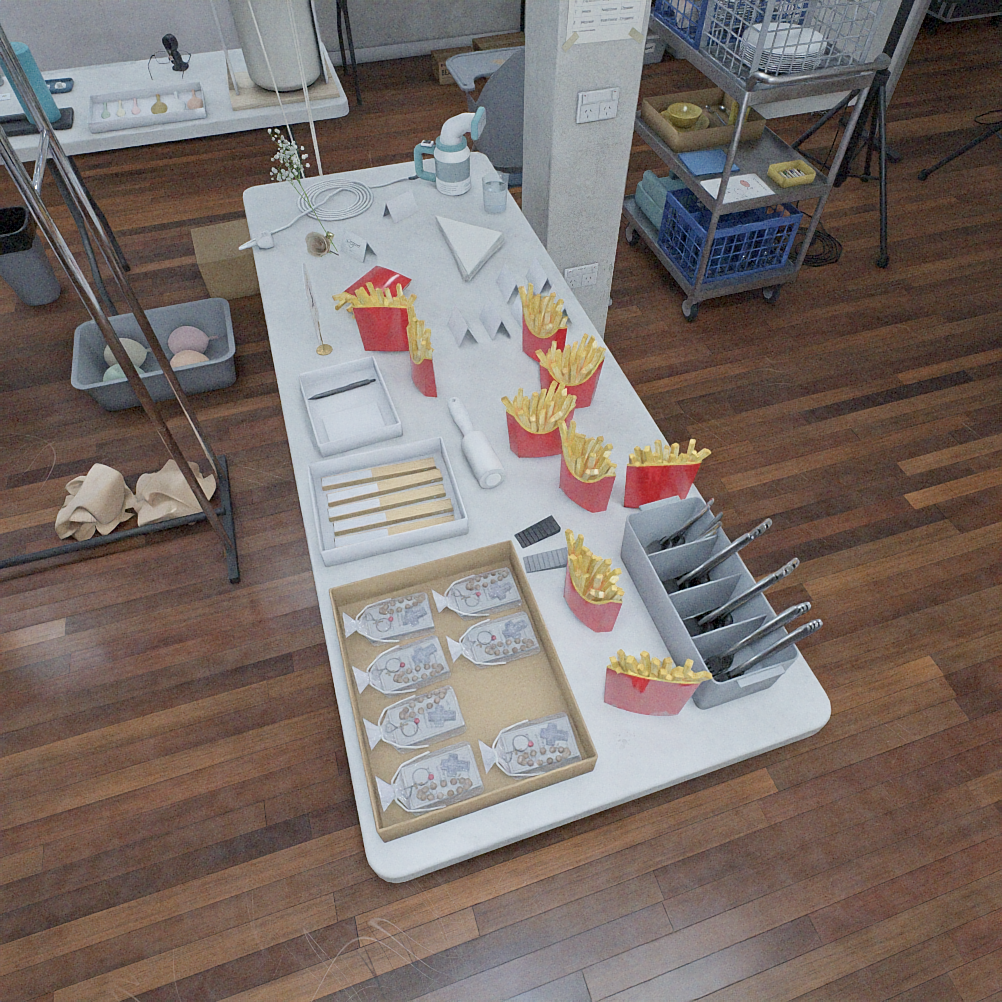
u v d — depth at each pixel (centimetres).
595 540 120.9
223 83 232.7
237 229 280.1
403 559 118.4
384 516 121.8
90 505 201.6
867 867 156.5
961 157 353.8
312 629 192.1
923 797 165.7
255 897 152.7
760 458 230.5
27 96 130.0
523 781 90.6
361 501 123.7
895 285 288.3
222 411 243.1
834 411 243.8
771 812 163.6
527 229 179.8
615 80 180.0
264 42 210.8
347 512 122.3
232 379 249.0
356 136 366.0
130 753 171.5
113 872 155.6
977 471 227.3
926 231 312.7
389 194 190.1
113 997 141.8
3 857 157.4
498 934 148.6
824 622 193.8
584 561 102.7
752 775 168.7
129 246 304.1
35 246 263.6
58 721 176.3
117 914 150.6
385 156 353.1
